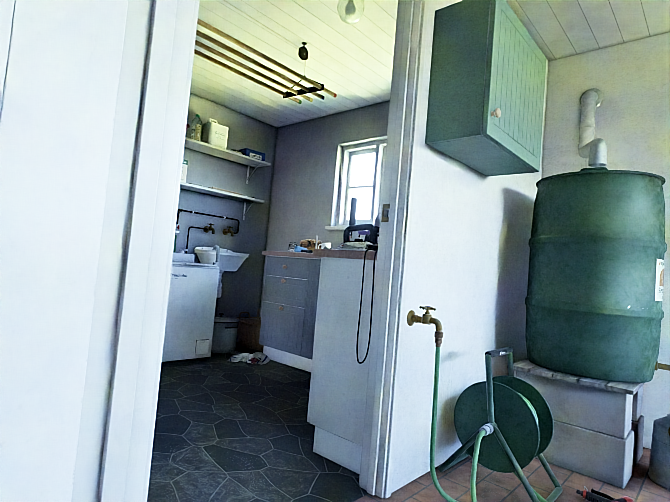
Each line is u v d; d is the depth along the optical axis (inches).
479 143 61.70
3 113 16.07
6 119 16.15
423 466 66.49
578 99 101.14
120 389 21.24
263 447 71.27
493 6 58.62
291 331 128.56
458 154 67.98
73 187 18.12
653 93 91.44
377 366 60.36
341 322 69.67
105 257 20.94
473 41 60.04
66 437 18.29
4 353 16.39
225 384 105.52
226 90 142.04
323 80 128.20
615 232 71.89
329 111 153.00
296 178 165.14
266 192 172.89
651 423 86.41
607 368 71.24
